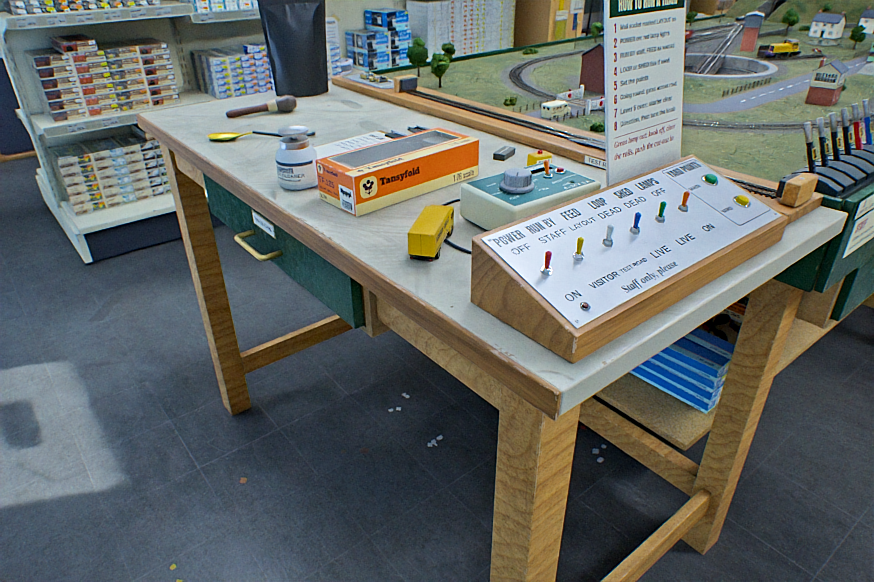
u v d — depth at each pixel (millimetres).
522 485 651
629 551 1331
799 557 1313
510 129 1135
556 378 531
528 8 3656
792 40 1760
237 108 1374
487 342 581
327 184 867
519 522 681
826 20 2105
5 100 3663
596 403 1481
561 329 544
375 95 1436
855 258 942
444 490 1483
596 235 643
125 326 2127
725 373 1395
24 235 2790
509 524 700
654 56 743
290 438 1644
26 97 2439
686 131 1167
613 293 582
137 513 1437
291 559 1326
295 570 1303
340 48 3211
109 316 2185
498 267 586
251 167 1024
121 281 2405
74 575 1300
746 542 1346
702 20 2554
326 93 1490
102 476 1537
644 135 768
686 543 1346
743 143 1097
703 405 1414
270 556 1333
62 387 1843
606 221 665
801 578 1270
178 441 1640
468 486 1493
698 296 646
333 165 846
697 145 1092
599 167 994
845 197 869
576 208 672
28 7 2188
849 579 1267
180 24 2624
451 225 774
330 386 1830
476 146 945
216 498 1472
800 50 1907
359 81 1503
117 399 1792
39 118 2413
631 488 1481
